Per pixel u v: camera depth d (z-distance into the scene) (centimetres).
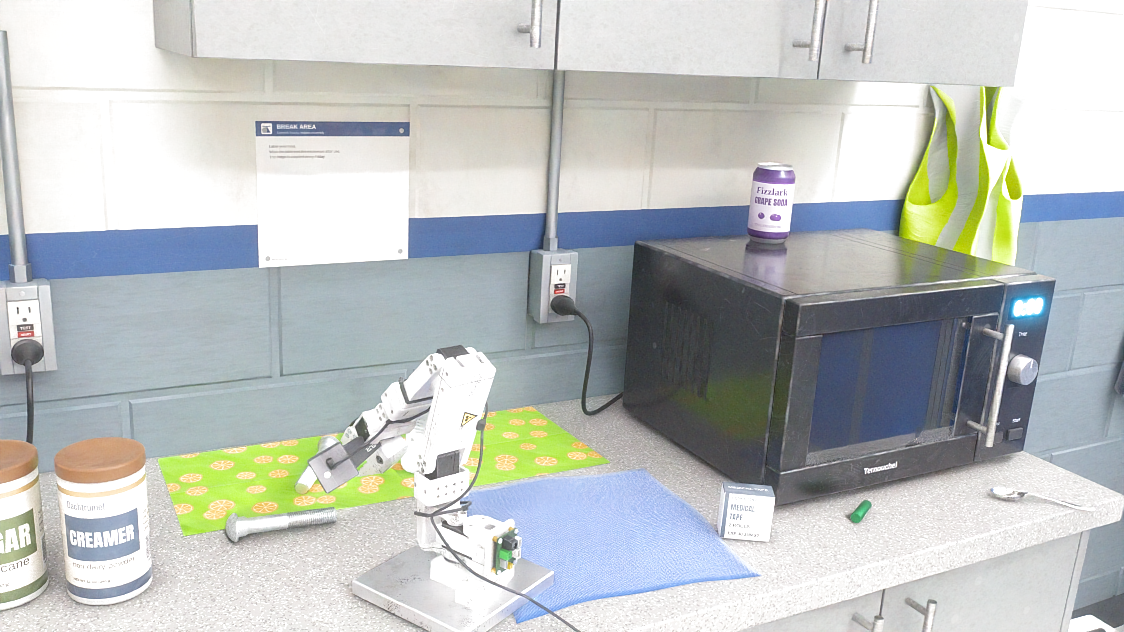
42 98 120.2
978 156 183.5
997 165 178.3
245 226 135.2
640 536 122.6
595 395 170.3
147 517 104.4
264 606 103.7
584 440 151.1
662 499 132.6
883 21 136.5
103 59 121.9
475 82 145.3
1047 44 200.2
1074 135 211.5
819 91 175.8
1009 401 147.0
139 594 104.6
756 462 132.2
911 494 138.5
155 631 98.5
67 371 129.4
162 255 131.1
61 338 128.0
